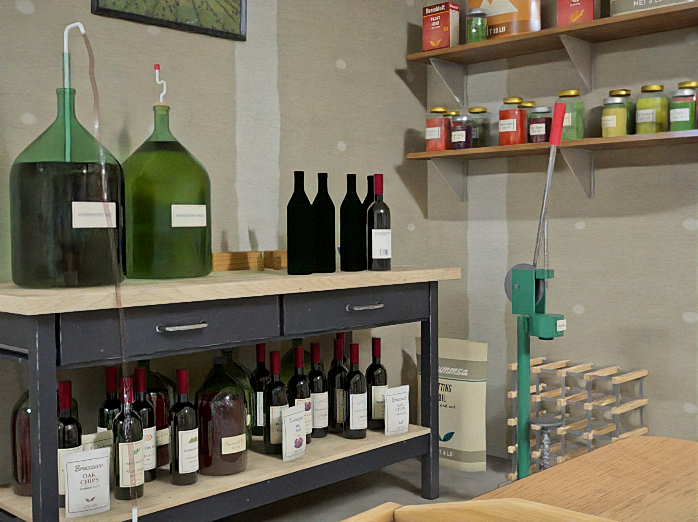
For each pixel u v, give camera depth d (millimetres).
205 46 2745
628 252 2968
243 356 2889
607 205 3016
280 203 2992
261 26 2910
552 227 3172
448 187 3502
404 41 3448
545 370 2979
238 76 2844
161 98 2392
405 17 3449
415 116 3510
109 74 2501
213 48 2768
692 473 627
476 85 3386
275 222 2977
